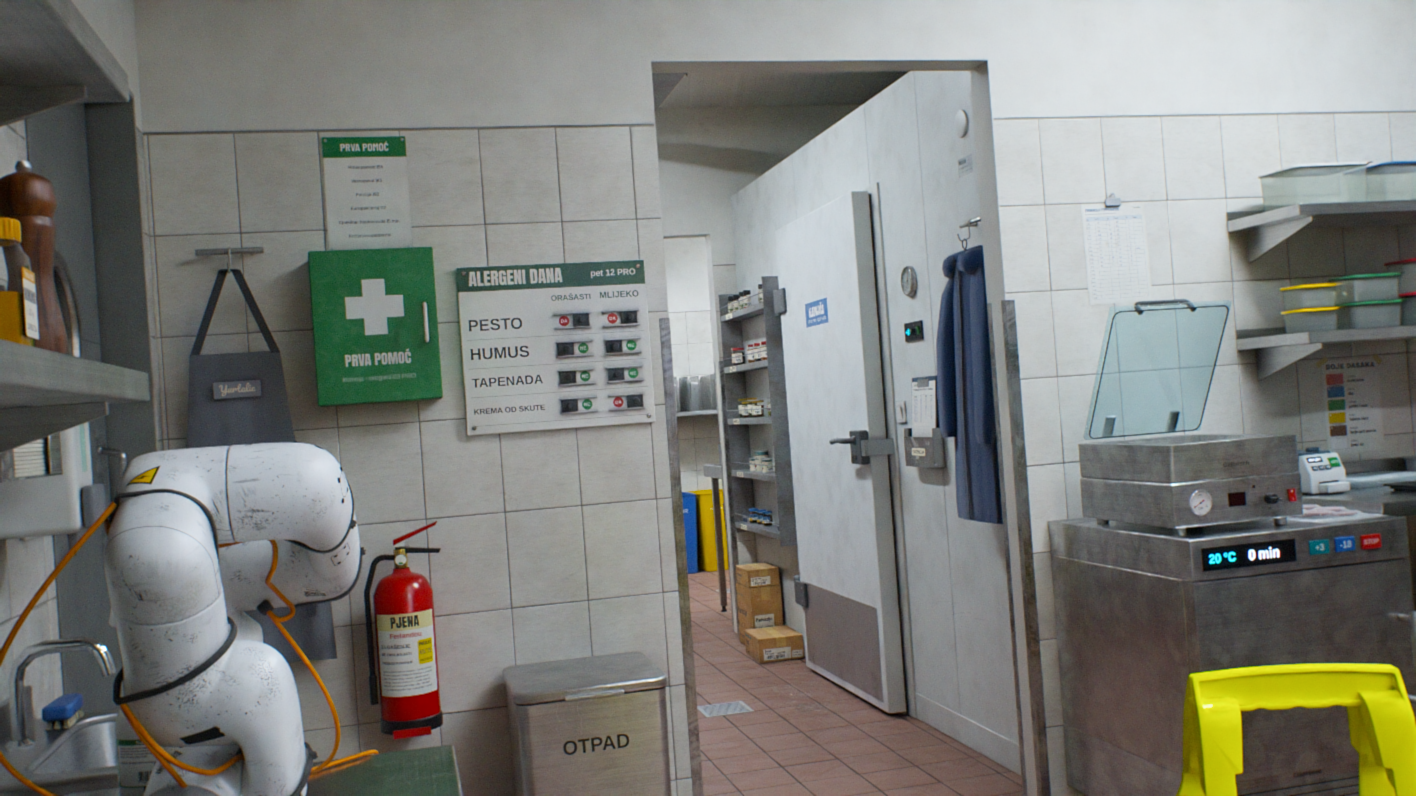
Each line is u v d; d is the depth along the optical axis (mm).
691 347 10265
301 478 1039
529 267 3394
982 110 3793
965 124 4183
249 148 3250
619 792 3049
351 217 3301
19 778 957
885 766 4338
